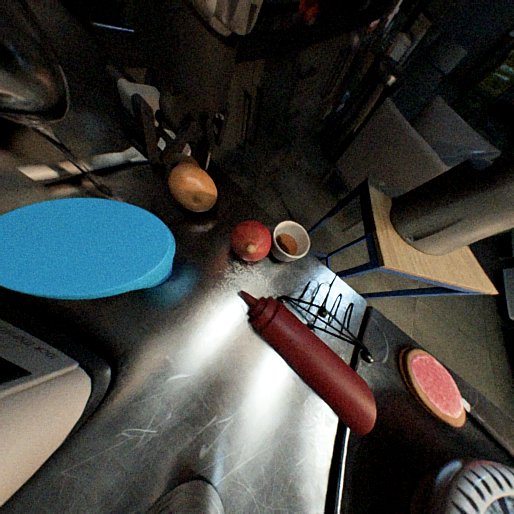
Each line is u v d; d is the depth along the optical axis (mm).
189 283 224
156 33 142
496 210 459
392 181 1262
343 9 856
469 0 4314
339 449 220
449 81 4725
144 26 144
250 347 219
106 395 171
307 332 201
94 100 288
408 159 1178
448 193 510
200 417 183
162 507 156
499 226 480
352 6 905
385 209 616
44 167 215
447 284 571
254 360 215
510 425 308
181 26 136
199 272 234
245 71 605
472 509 188
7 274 116
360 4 949
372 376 263
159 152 201
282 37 614
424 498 203
